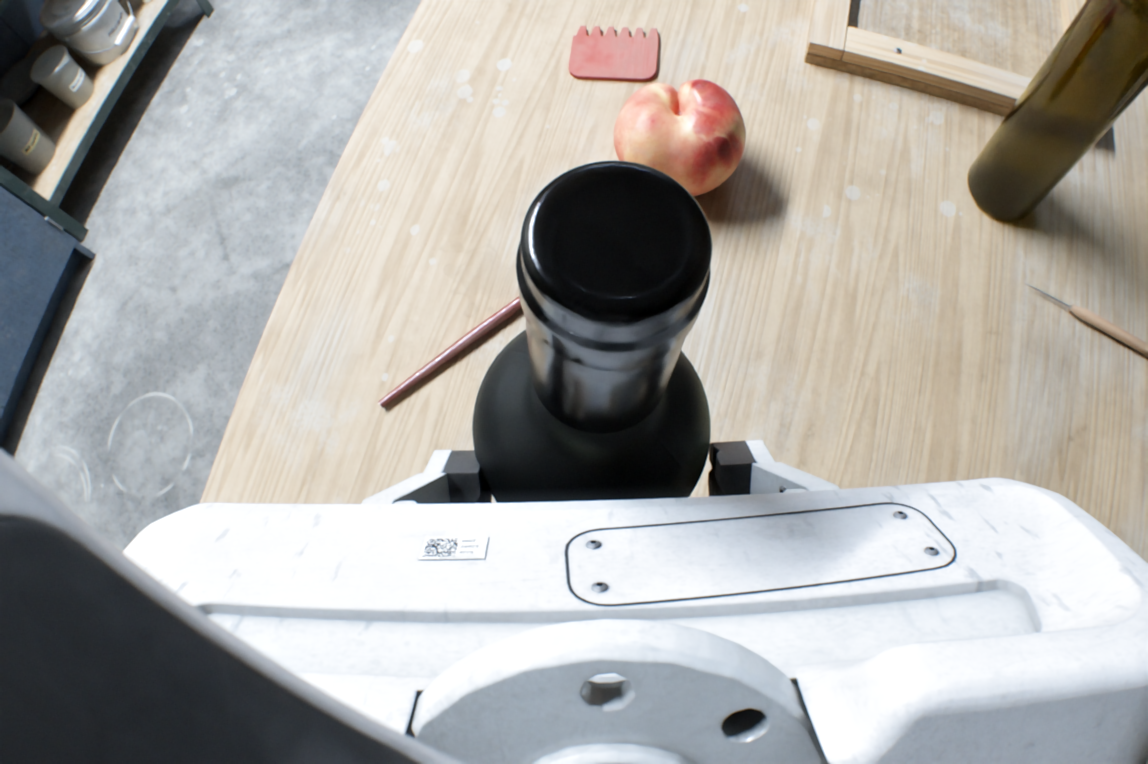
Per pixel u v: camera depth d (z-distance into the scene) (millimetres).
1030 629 98
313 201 1567
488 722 84
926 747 76
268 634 107
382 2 1740
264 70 1709
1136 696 74
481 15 599
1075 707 74
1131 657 75
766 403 478
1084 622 91
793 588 111
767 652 101
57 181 1481
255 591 114
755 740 85
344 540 130
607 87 563
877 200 515
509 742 85
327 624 110
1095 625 88
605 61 566
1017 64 532
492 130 560
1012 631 98
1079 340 471
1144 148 513
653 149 465
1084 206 501
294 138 1628
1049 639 80
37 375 1509
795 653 100
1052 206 503
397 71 588
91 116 1531
